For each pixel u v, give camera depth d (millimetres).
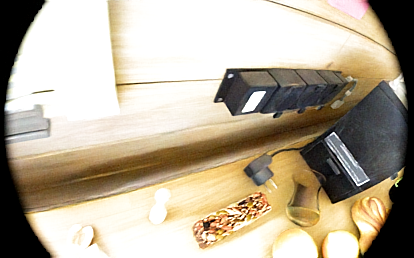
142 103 240
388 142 226
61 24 110
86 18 115
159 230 231
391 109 217
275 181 329
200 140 397
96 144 274
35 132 142
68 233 196
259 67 273
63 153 254
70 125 218
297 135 688
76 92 160
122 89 209
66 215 208
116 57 174
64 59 131
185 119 309
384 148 233
